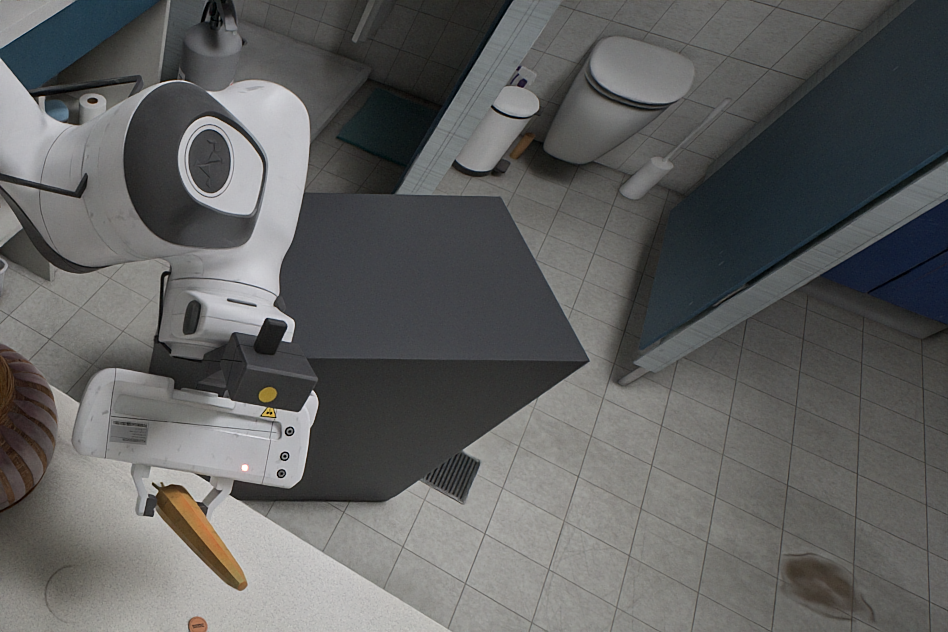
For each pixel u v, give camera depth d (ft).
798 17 5.994
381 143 7.921
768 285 4.571
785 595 4.930
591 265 6.876
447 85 8.237
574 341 3.227
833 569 5.058
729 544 5.148
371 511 5.203
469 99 4.823
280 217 1.140
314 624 1.762
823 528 5.254
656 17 6.577
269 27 9.051
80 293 6.409
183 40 5.421
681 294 5.434
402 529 5.125
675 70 6.229
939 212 5.588
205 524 1.324
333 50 8.762
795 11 5.977
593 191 7.573
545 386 3.402
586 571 4.983
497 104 6.929
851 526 5.272
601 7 6.773
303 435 1.342
